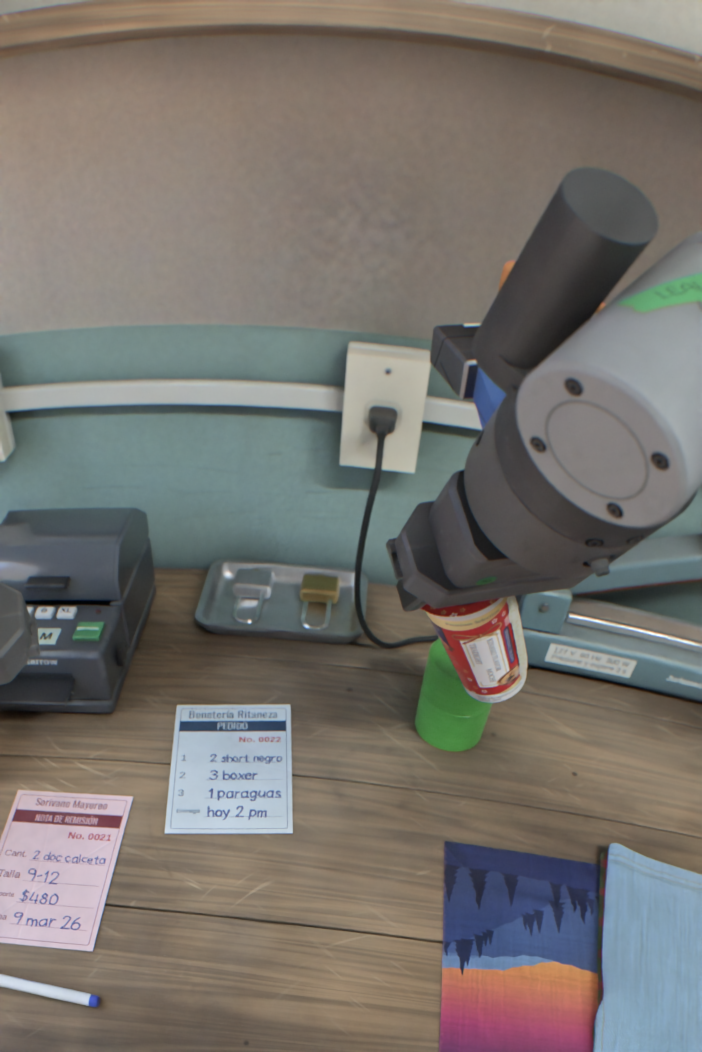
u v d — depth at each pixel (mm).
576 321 194
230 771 639
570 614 651
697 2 196
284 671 690
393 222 409
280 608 724
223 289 477
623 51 171
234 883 596
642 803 638
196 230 428
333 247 435
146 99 324
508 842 616
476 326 290
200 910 586
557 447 203
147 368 550
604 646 651
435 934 581
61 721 664
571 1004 559
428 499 652
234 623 689
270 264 453
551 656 672
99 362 544
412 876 601
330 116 333
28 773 639
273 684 682
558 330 200
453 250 423
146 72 304
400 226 411
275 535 715
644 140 305
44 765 643
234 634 707
